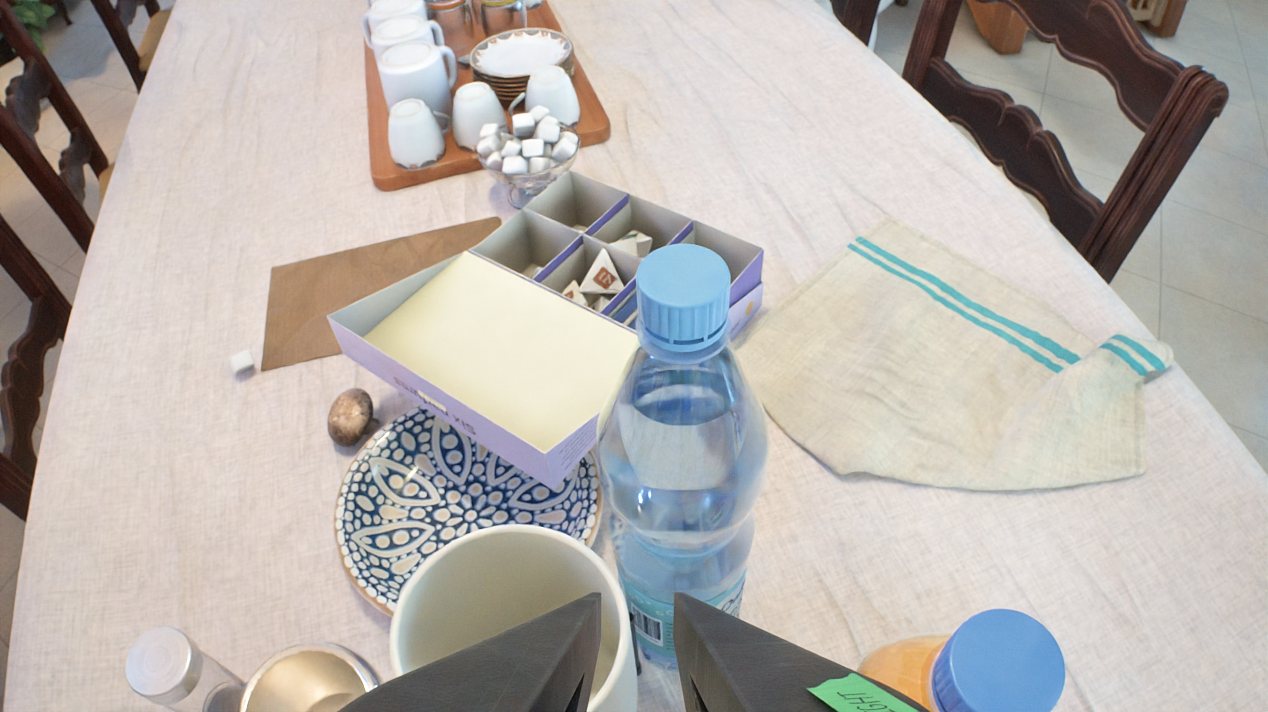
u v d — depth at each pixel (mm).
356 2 1216
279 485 609
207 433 644
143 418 649
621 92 961
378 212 830
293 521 587
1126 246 769
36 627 501
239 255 799
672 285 269
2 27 1199
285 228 824
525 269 753
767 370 659
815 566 546
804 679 91
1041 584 522
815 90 934
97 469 605
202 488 607
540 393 566
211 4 1257
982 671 239
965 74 2411
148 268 780
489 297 633
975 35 2597
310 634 526
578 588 427
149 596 538
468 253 669
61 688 475
